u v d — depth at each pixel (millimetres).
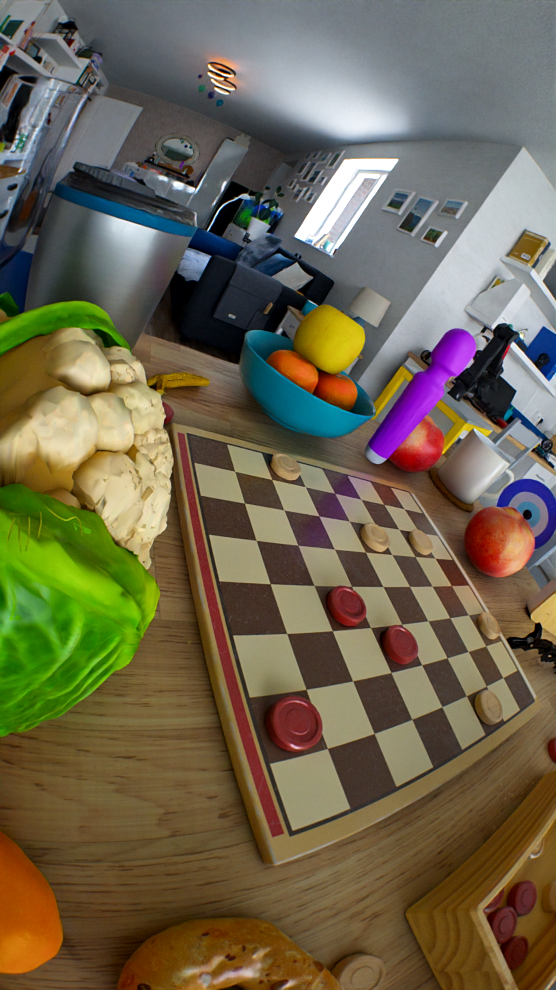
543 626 413
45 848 77
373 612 258
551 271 1909
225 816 124
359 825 134
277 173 4824
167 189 4471
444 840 149
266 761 144
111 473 83
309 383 392
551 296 1798
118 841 95
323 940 85
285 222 3854
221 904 89
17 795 87
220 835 116
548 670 344
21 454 67
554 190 1507
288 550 262
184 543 228
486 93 1013
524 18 353
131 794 114
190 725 151
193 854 104
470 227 1666
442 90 1207
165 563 214
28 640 55
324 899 104
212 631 184
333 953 79
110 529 83
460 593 341
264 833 117
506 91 901
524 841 123
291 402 370
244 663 180
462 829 158
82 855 83
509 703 253
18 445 66
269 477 316
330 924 93
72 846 84
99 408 84
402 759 175
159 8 954
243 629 195
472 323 2146
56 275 151
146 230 150
